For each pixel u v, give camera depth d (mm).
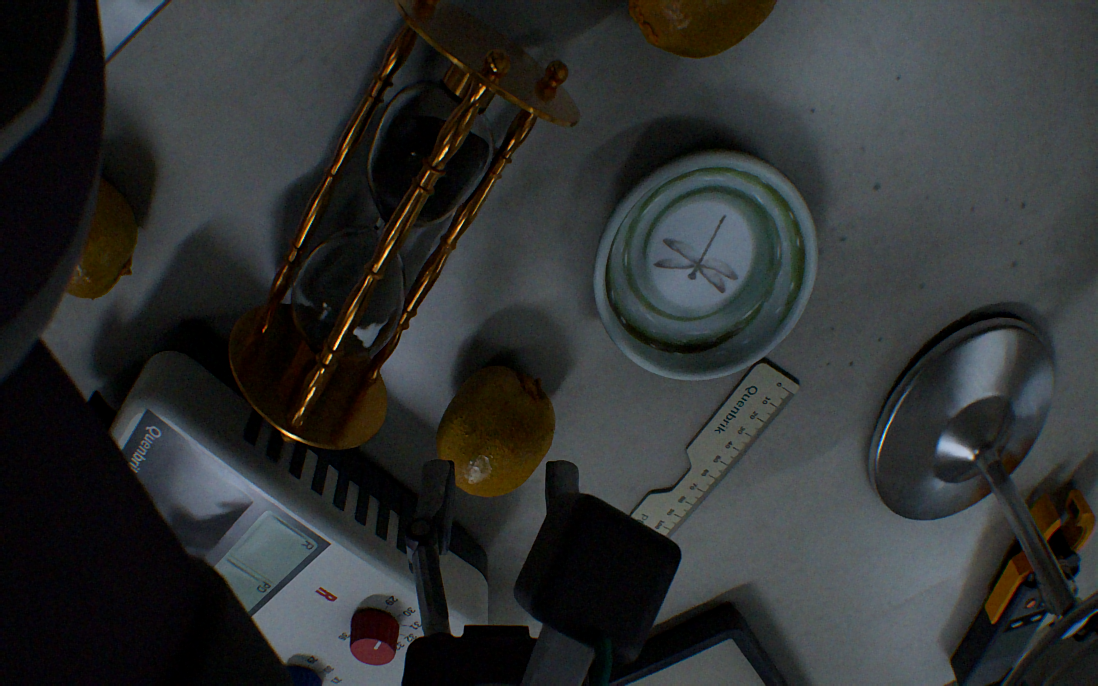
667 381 341
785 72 260
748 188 276
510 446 304
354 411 284
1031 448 372
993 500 411
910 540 424
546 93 221
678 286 303
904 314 326
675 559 134
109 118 251
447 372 332
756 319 308
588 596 129
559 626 128
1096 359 350
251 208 281
